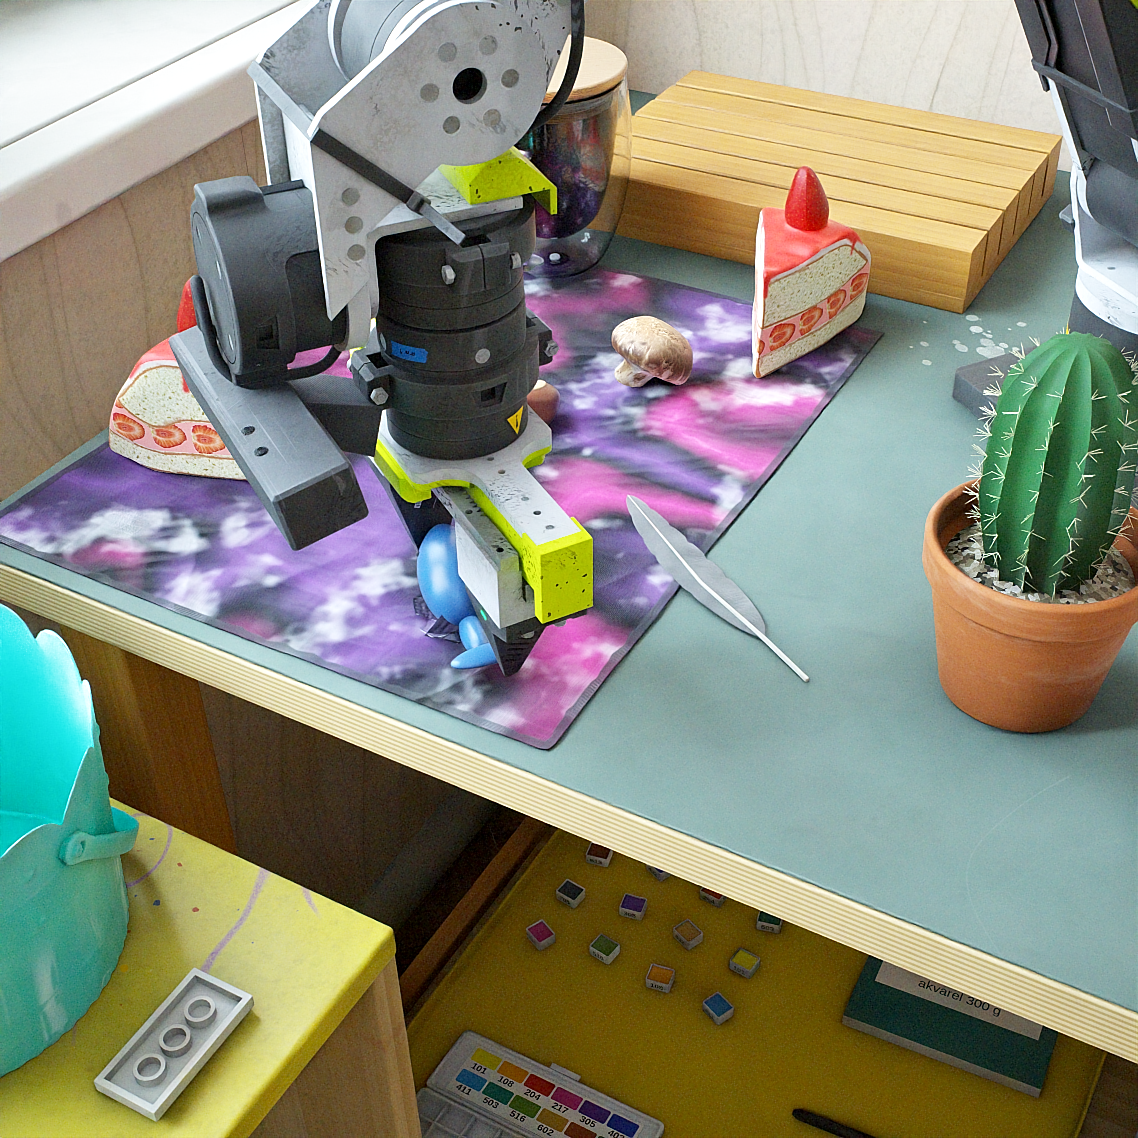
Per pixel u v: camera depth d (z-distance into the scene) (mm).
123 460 804
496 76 513
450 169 562
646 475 781
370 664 675
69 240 907
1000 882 573
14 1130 628
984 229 899
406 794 1483
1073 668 601
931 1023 1167
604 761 627
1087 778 613
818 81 1126
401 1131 782
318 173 506
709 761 626
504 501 585
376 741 666
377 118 504
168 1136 624
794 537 740
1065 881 573
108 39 966
